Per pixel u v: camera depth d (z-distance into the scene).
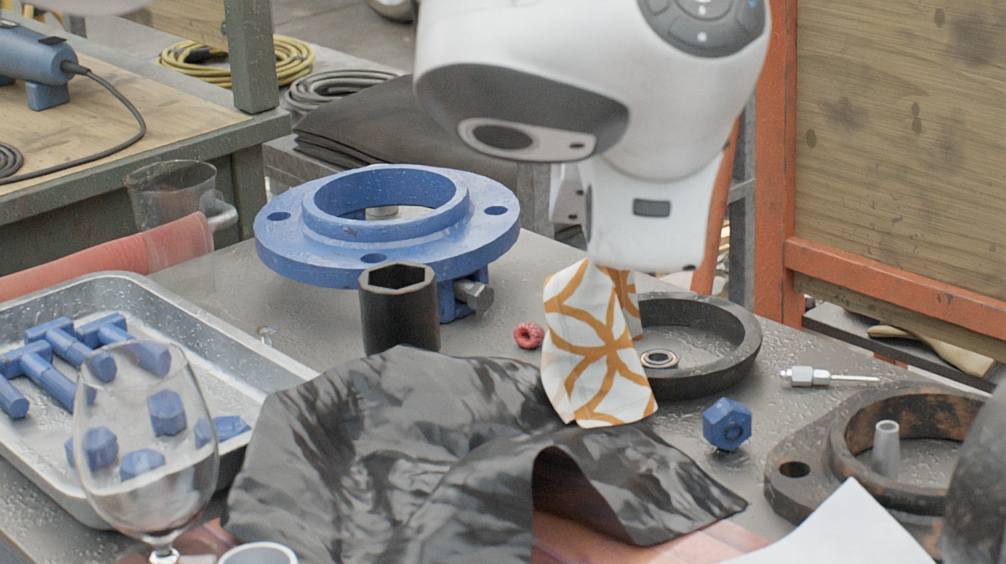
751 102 2.462
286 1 5.842
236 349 1.190
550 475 0.959
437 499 0.927
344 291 1.360
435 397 1.106
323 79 3.017
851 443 1.051
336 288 1.257
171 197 1.727
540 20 0.768
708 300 1.257
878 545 0.933
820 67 1.888
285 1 5.842
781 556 0.953
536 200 2.162
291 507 0.983
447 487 0.930
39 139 1.720
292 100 2.898
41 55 1.780
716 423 1.066
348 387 1.104
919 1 1.759
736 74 0.764
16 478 1.071
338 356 1.242
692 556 0.960
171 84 1.906
